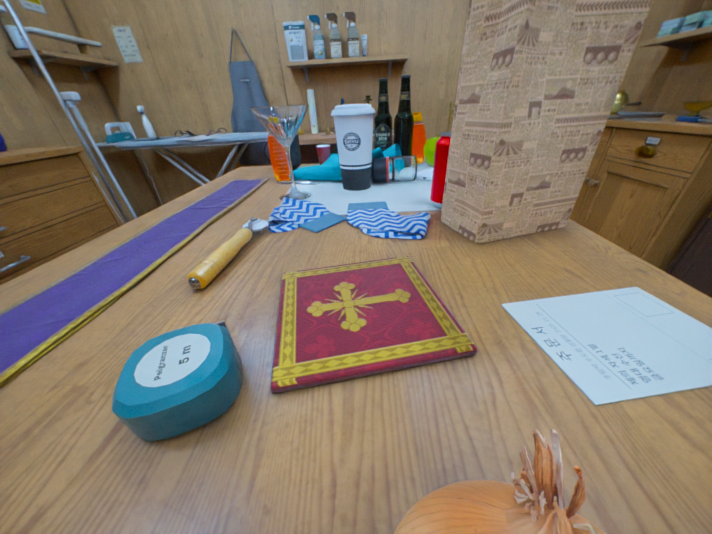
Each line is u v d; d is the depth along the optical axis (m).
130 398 0.151
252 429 0.169
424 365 0.204
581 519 0.077
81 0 1.890
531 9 0.248
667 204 1.177
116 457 0.158
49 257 1.251
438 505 0.083
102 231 1.503
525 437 0.157
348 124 0.544
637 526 0.123
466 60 0.324
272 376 0.193
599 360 0.199
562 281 0.287
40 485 0.148
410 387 0.188
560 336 0.220
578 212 1.676
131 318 0.268
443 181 0.463
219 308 0.275
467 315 0.248
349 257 0.354
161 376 0.162
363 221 0.448
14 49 1.623
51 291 0.309
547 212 0.377
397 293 0.269
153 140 2.002
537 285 0.283
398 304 0.254
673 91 1.581
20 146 1.639
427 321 0.233
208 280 0.304
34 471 0.154
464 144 0.354
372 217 0.463
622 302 0.252
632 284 0.276
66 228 1.324
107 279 0.328
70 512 0.137
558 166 0.342
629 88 1.843
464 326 0.237
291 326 0.235
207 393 0.160
